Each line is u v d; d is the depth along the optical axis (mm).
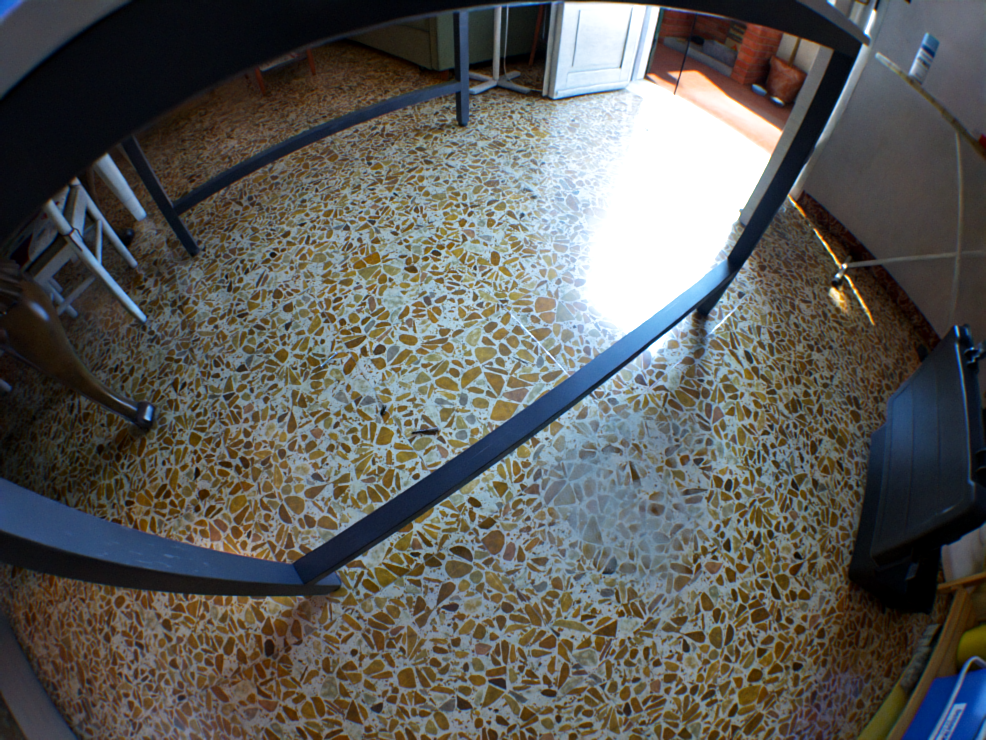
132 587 238
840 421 908
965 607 450
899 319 1113
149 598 687
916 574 401
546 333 1032
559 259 1153
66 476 807
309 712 610
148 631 646
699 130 1636
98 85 55
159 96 72
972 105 364
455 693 649
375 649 688
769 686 600
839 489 814
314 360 994
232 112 1792
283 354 1003
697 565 759
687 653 668
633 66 1810
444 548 791
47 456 829
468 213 1246
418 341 1019
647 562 769
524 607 734
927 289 973
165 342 1027
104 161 1029
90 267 789
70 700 476
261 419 917
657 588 741
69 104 52
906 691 453
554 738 597
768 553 756
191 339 1030
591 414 929
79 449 852
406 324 1043
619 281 1118
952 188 656
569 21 1310
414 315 1056
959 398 427
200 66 74
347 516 817
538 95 1705
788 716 548
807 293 1135
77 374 639
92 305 1119
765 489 830
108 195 1510
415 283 1107
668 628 698
